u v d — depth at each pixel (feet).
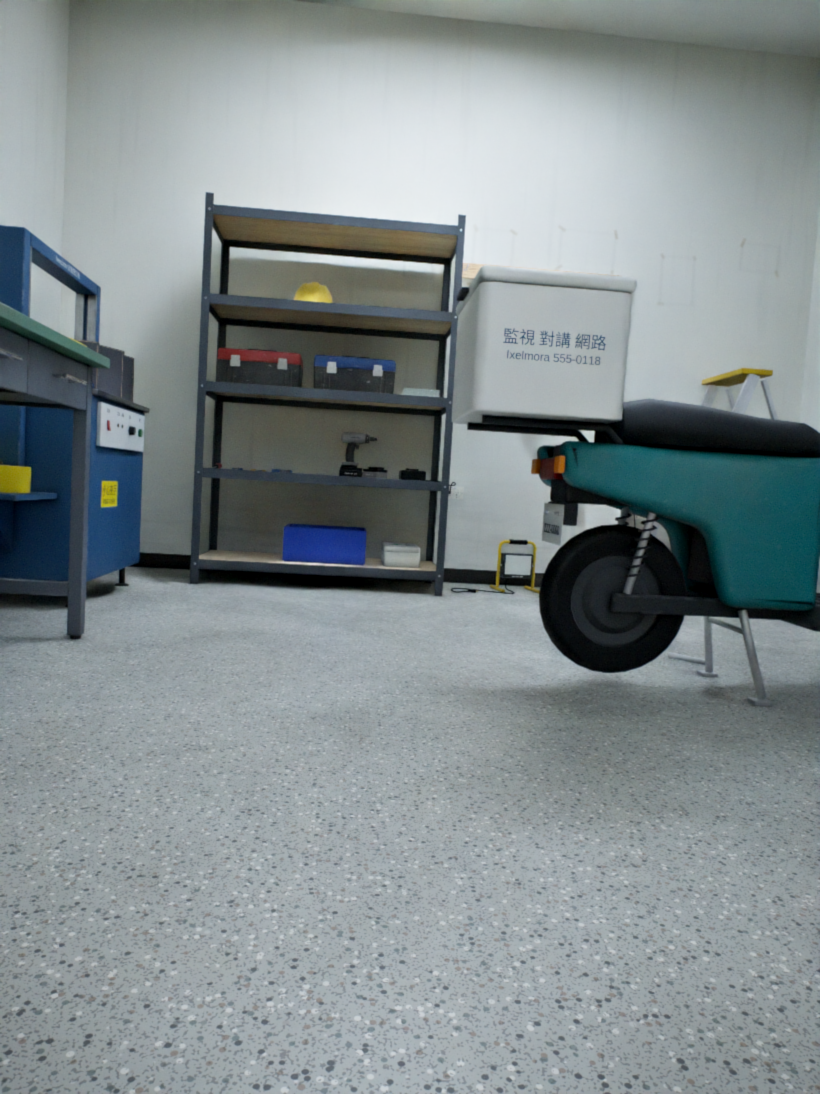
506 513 14.040
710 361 14.120
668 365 14.067
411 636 8.767
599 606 6.886
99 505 9.507
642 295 13.938
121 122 13.061
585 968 2.783
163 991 2.525
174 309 13.346
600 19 13.138
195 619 9.016
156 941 2.792
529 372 6.129
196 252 13.305
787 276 14.112
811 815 4.303
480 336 6.111
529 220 13.690
